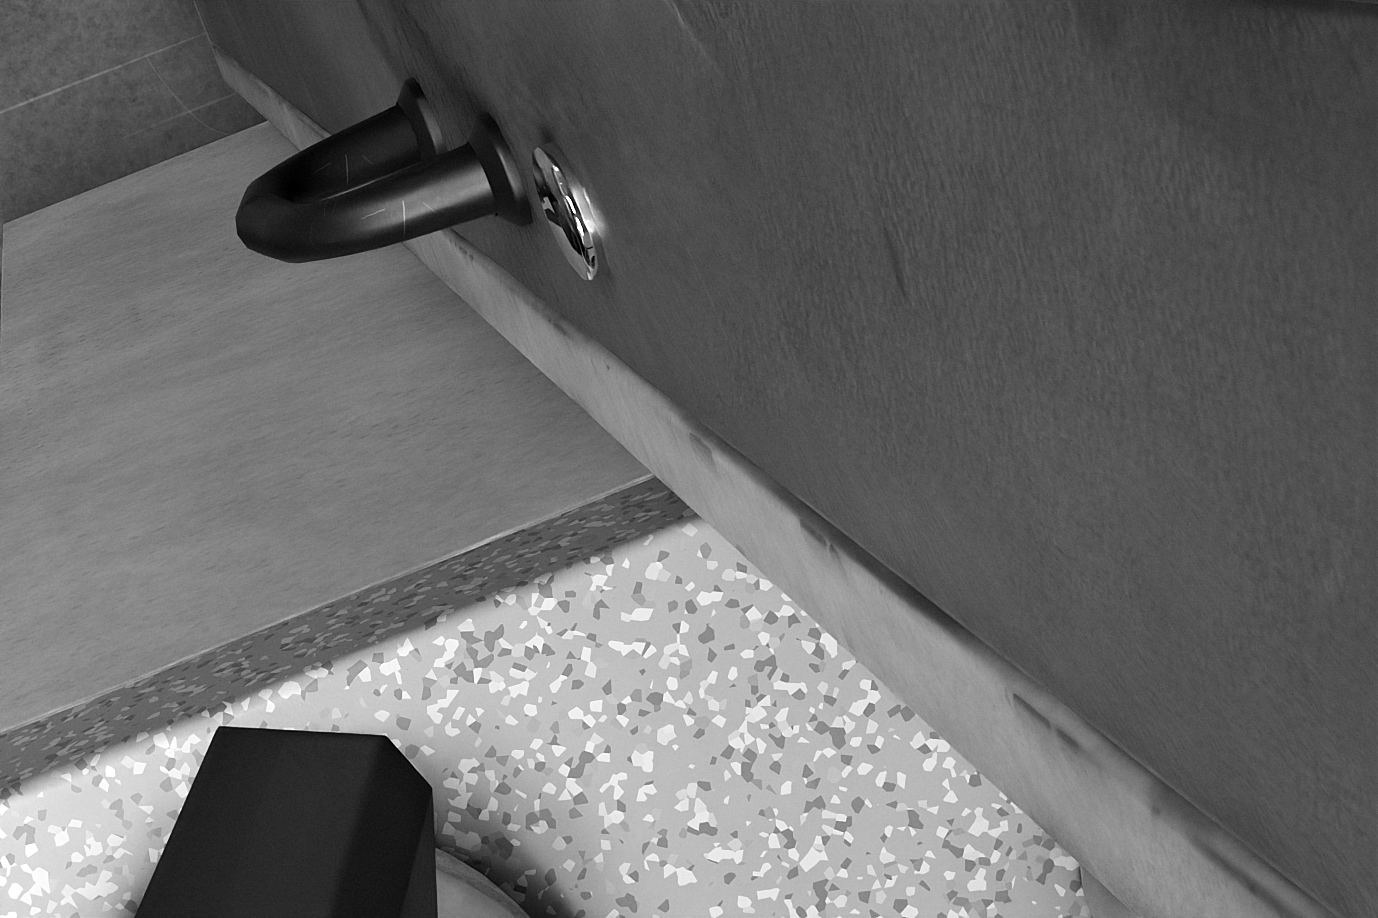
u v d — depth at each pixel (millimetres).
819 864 539
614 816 536
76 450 813
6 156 1434
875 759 538
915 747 538
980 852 540
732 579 534
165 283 1049
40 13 1430
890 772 538
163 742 531
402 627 536
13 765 544
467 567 558
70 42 1431
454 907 502
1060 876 541
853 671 536
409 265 898
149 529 688
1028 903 541
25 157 1435
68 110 1434
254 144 1362
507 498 595
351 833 108
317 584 586
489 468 624
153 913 103
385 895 106
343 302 879
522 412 661
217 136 1439
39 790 531
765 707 536
